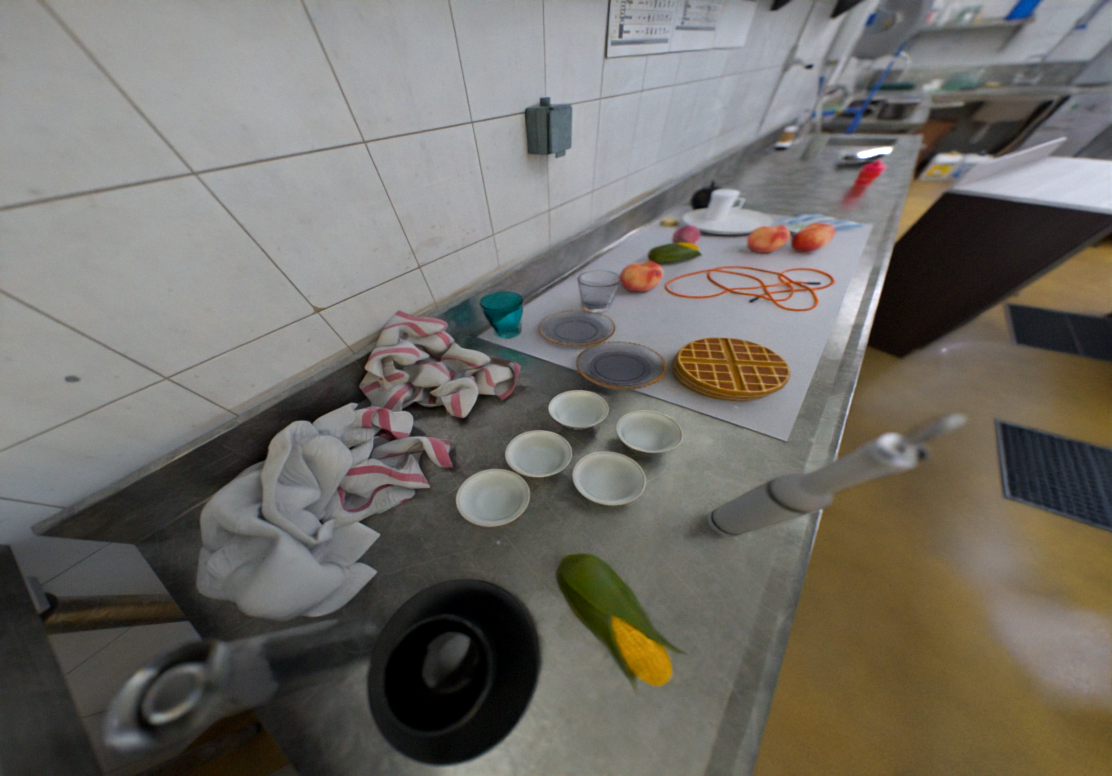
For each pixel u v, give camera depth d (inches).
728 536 15.29
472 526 16.28
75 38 9.37
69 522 14.04
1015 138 141.93
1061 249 46.90
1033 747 30.86
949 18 132.56
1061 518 45.07
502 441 19.89
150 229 12.33
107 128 10.50
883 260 33.06
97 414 13.98
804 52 61.61
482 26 17.23
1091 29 120.75
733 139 57.56
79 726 9.38
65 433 13.54
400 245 20.39
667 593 13.80
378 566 15.19
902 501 47.91
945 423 6.47
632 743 10.83
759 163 64.82
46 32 9.01
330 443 15.60
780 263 34.08
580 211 33.45
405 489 17.67
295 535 13.51
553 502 16.94
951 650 36.03
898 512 46.83
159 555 16.10
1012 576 40.60
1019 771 29.91
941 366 67.00
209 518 13.64
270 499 13.22
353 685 12.25
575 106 25.21
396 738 10.70
